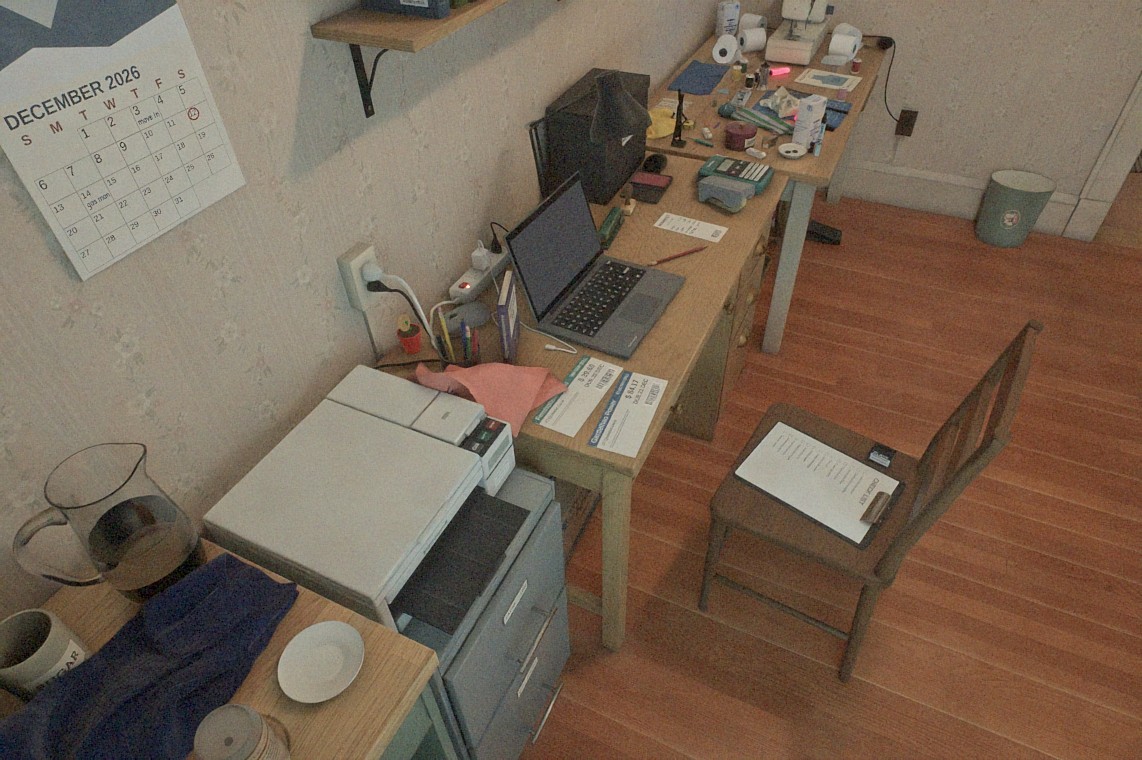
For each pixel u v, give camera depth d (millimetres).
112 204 897
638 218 1881
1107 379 2458
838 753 1596
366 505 1089
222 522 1073
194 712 818
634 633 1820
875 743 1610
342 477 1131
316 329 1322
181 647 859
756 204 1918
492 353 1491
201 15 947
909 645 1777
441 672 1073
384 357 1491
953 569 1931
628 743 1624
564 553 1908
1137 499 2084
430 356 1489
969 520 2046
